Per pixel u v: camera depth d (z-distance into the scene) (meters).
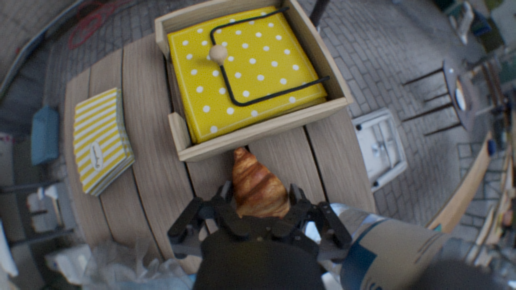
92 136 0.180
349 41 1.171
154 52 0.226
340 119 0.243
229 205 0.142
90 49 0.938
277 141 0.229
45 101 0.820
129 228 0.193
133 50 0.223
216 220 0.156
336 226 0.122
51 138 0.729
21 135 0.521
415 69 1.255
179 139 0.157
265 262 0.065
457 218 0.600
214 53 0.164
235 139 0.162
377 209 1.030
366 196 0.234
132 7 1.022
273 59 0.203
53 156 0.740
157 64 0.225
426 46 1.372
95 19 0.969
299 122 0.192
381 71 1.173
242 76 0.196
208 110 0.188
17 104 0.906
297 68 0.205
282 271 0.061
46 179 0.758
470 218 1.202
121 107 0.207
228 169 0.219
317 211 0.152
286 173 0.226
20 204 0.409
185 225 0.118
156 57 0.226
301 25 0.199
